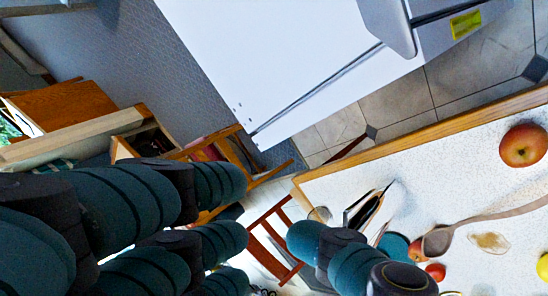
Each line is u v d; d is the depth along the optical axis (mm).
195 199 113
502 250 582
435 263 721
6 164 1929
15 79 3136
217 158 1556
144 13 1663
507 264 603
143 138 3167
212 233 134
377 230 503
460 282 743
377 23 303
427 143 496
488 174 475
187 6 439
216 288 147
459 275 723
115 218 72
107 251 73
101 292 78
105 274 86
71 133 2180
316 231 156
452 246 657
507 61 899
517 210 439
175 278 104
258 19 388
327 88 409
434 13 353
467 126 436
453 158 489
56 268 51
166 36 1706
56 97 2582
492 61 921
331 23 338
